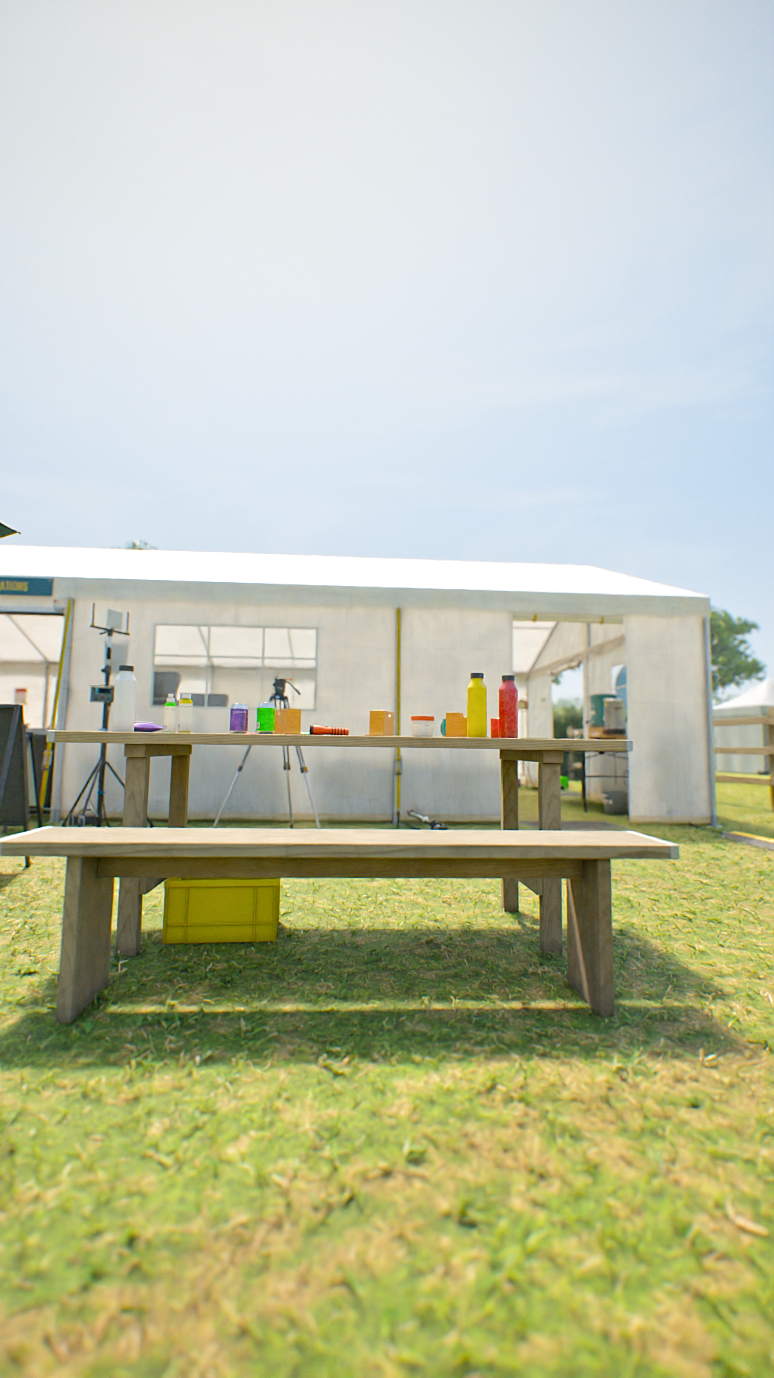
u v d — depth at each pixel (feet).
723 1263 2.823
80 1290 2.633
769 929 8.160
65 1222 3.004
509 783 8.997
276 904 7.367
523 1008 5.559
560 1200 3.201
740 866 12.483
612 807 21.928
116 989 5.844
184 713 7.198
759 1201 3.216
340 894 9.713
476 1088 4.181
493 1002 5.612
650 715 19.451
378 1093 4.162
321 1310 2.557
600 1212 3.123
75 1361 2.331
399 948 7.158
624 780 23.311
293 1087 4.219
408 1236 2.911
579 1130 3.792
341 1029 5.092
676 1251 2.887
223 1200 3.164
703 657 19.759
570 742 7.104
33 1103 3.985
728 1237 2.975
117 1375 2.282
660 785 19.261
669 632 19.754
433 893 9.747
